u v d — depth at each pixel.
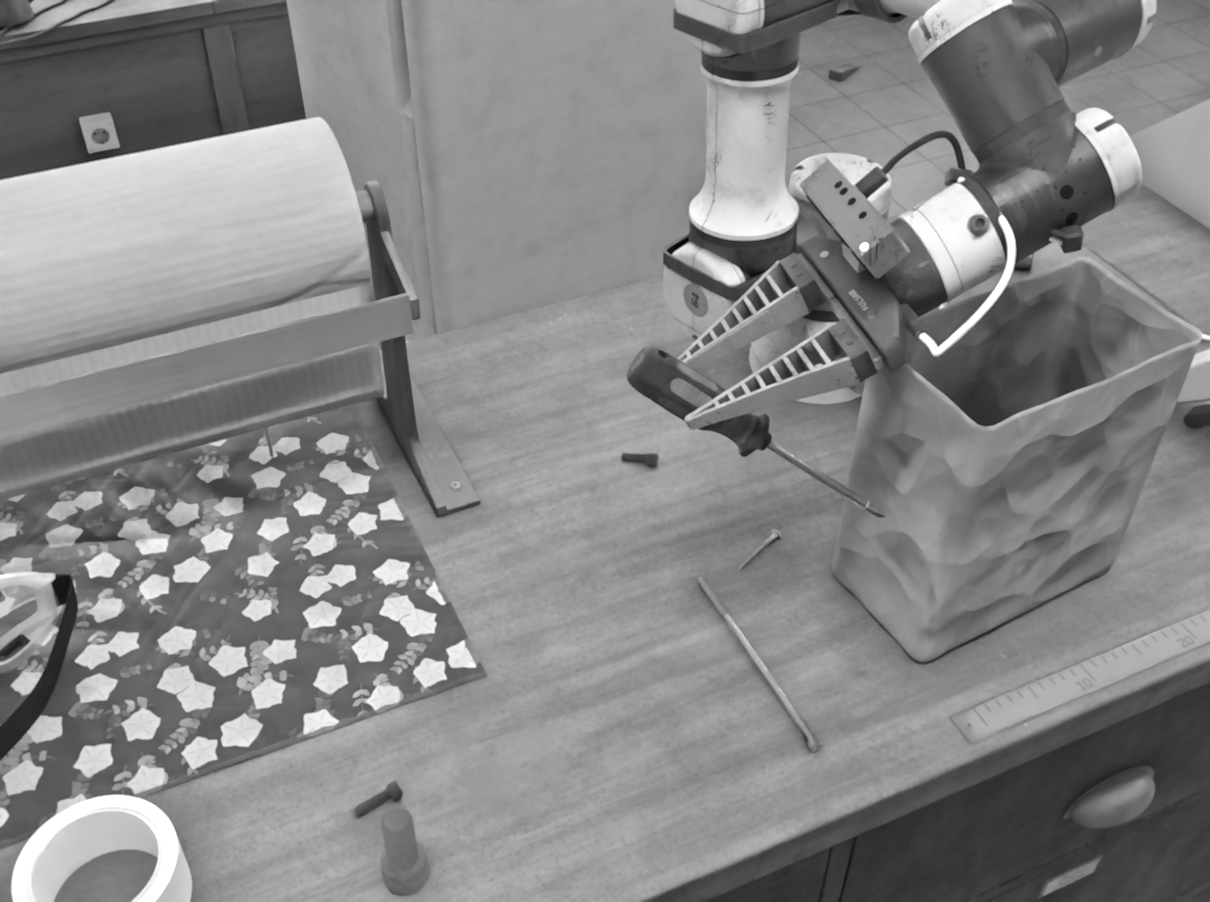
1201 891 1.482
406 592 1.037
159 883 0.798
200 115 2.988
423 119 2.126
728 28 0.920
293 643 0.998
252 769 0.914
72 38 2.738
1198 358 1.156
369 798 0.896
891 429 0.913
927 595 0.938
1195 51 3.915
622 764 0.918
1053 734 0.954
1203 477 1.143
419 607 1.025
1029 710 0.953
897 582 0.971
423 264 2.358
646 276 2.644
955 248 0.789
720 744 0.931
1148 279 1.374
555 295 2.508
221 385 0.965
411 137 2.186
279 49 2.971
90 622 1.013
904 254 0.756
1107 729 1.070
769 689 0.968
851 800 0.896
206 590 1.039
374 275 1.062
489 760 0.920
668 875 0.853
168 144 2.999
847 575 1.030
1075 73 0.834
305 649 0.993
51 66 2.783
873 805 0.898
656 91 2.389
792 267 0.852
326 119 2.534
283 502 1.115
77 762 0.916
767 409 1.211
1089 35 0.820
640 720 0.946
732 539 1.084
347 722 0.942
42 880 0.821
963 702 0.959
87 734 0.934
